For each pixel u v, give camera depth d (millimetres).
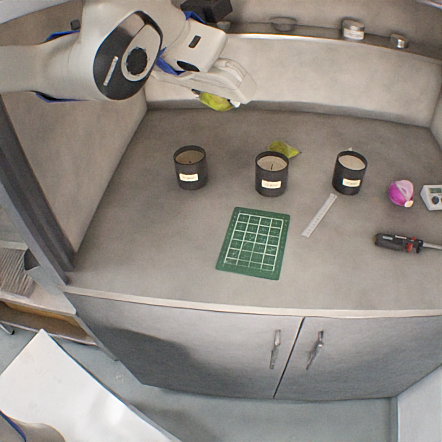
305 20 854
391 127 1034
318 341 695
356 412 1242
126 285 698
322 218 785
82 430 572
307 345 777
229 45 956
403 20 775
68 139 685
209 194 858
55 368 664
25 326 1440
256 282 686
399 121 1053
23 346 1522
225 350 852
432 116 1001
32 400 609
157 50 359
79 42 322
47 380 644
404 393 1120
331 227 766
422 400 952
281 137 1003
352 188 810
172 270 717
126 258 744
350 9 795
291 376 979
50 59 352
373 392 1112
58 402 611
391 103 1008
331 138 993
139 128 1087
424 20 751
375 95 1000
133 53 332
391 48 761
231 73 445
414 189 834
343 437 1176
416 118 1026
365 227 759
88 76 327
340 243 735
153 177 916
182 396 1364
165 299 674
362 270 684
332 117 1073
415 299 624
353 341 742
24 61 332
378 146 963
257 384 1080
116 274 718
